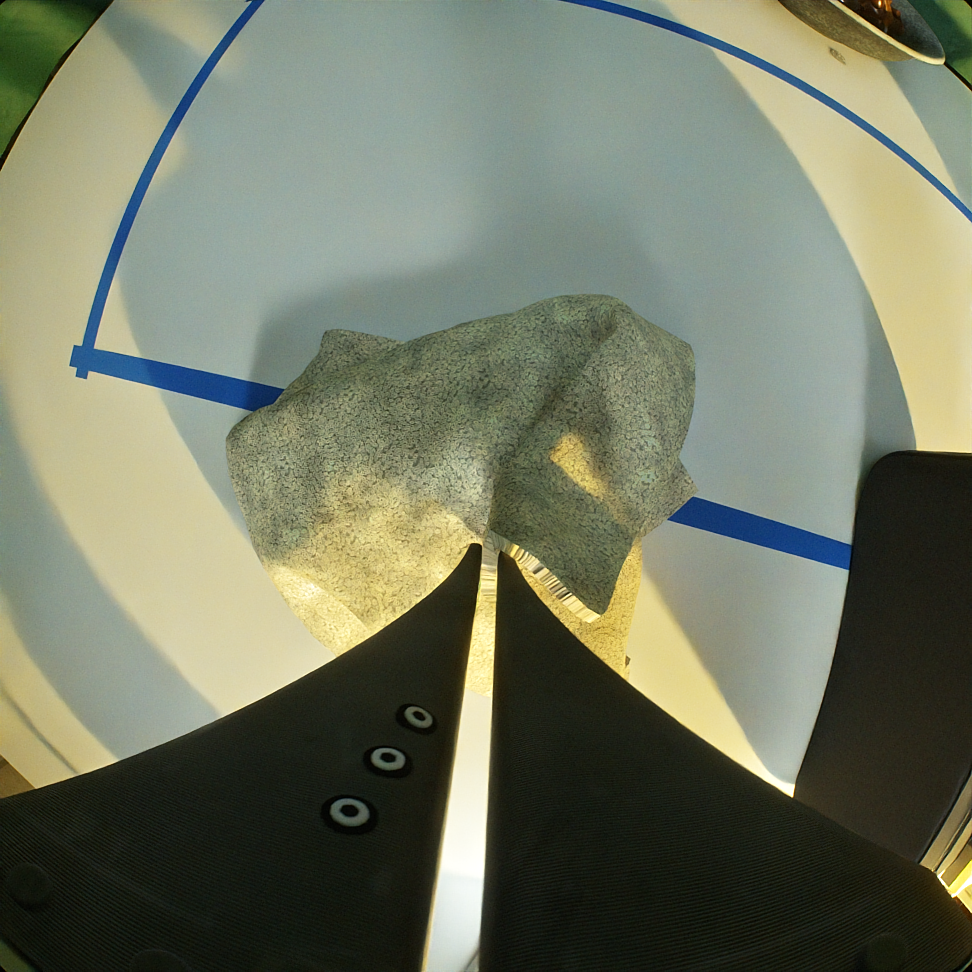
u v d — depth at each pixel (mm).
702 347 199
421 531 164
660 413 161
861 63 168
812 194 187
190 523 214
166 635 221
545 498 144
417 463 162
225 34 185
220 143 195
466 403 161
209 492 212
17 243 202
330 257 200
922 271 187
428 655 64
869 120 176
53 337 208
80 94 188
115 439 212
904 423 197
